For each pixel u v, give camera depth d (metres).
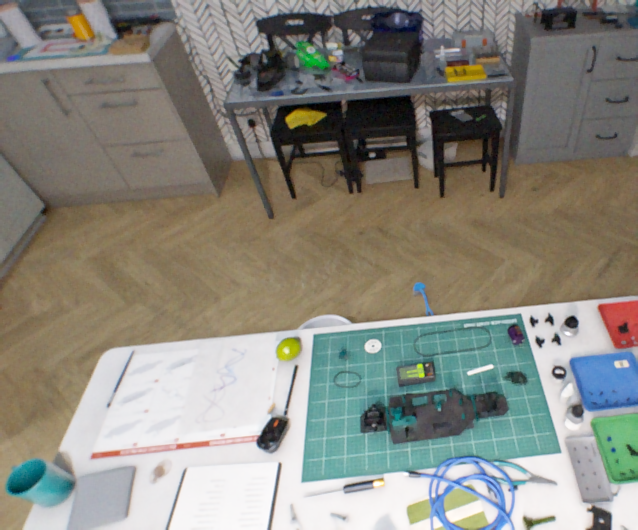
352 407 1.096
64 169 2.645
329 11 2.569
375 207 2.802
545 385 1.124
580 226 2.631
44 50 2.258
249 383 1.148
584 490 0.954
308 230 2.678
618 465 0.985
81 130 2.480
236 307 2.300
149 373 1.176
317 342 1.226
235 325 2.224
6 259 2.535
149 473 1.006
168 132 2.542
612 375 1.132
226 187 2.992
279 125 2.605
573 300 2.266
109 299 2.362
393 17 2.524
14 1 2.368
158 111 2.446
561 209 2.738
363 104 2.741
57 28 2.465
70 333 2.220
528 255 2.485
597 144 2.966
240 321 2.239
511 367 1.157
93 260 2.564
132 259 2.560
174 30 2.511
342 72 2.326
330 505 0.951
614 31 2.422
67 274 2.495
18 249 2.619
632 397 1.091
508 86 2.272
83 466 1.020
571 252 2.492
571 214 2.704
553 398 1.100
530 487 0.964
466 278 2.386
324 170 3.086
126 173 2.708
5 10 2.170
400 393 1.118
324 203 2.844
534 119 2.789
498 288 2.333
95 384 1.162
